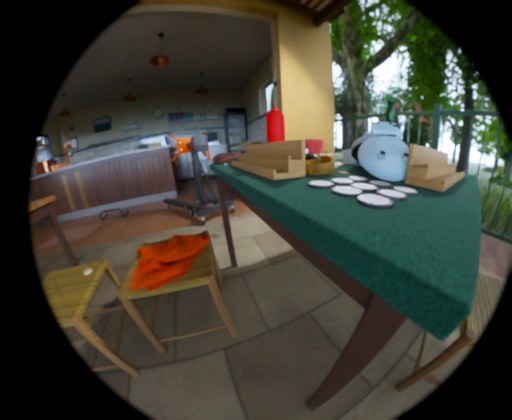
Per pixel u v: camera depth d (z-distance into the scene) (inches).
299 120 68.21
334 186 9.09
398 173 9.92
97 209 78.69
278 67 57.96
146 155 86.13
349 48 128.94
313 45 58.21
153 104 141.16
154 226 61.13
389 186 8.51
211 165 28.04
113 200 83.15
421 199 6.43
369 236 3.91
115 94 107.99
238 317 25.40
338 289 30.22
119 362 11.52
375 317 4.15
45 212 16.17
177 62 91.80
